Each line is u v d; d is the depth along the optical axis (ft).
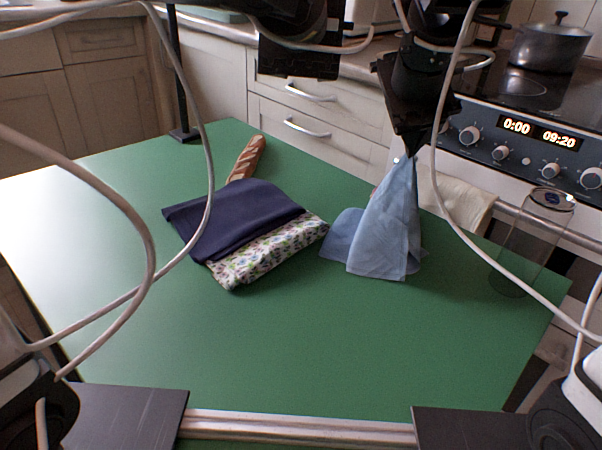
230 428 1.226
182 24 4.422
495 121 2.534
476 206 2.598
